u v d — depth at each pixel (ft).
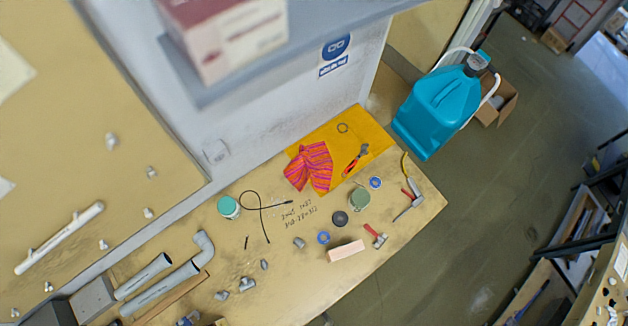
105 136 1.570
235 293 3.156
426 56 6.570
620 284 2.888
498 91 7.546
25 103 0.993
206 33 0.988
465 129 7.292
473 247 5.942
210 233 3.449
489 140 7.175
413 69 7.269
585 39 8.520
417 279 5.666
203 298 3.109
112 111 1.474
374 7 1.507
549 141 7.272
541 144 7.207
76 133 1.376
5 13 0.659
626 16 9.100
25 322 2.285
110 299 2.833
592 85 8.680
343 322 5.300
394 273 5.727
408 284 5.624
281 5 1.129
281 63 1.380
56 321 2.361
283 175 3.799
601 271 3.154
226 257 3.333
